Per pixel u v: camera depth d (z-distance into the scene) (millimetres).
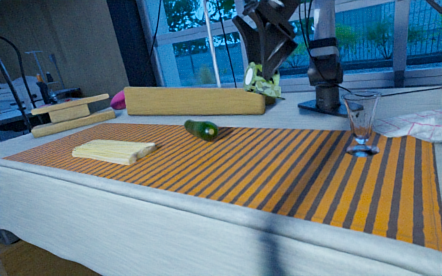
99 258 696
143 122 1034
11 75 5740
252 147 623
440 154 464
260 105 846
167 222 480
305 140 612
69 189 647
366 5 2090
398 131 552
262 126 758
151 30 3305
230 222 406
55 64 4729
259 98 842
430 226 317
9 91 2618
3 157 889
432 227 315
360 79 2286
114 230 597
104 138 905
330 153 531
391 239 307
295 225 356
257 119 830
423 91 824
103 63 4073
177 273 521
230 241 409
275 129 714
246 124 800
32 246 1247
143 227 528
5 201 927
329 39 719
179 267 510
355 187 411
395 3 2000
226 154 609
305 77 2539
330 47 721
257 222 380
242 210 404
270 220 374
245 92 861
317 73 739
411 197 369
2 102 3131
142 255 568
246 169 524
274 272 383
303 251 343
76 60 4402
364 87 2292
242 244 397
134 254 584
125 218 553
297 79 2564
